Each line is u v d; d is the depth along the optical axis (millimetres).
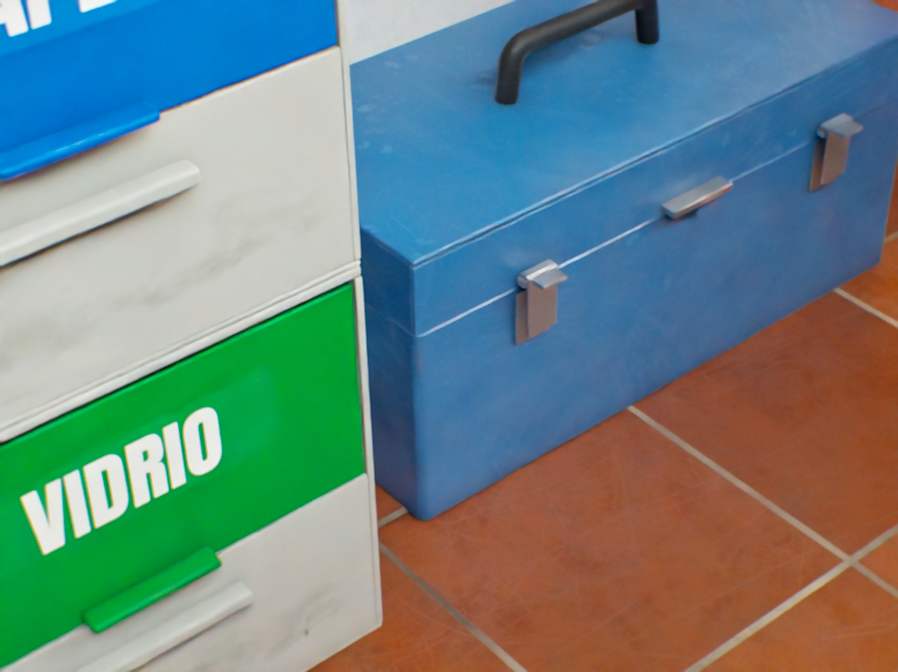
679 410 1091
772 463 1048
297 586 881
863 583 966
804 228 1127
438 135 1000
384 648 933
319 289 788
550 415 1041
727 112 1014
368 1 1083
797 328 1157
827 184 1120
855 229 1170
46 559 757
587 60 1070
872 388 1105
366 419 853
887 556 982
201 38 678
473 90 1042
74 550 765
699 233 1051
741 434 1071
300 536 863
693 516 1012
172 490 787
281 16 698
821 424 1077
